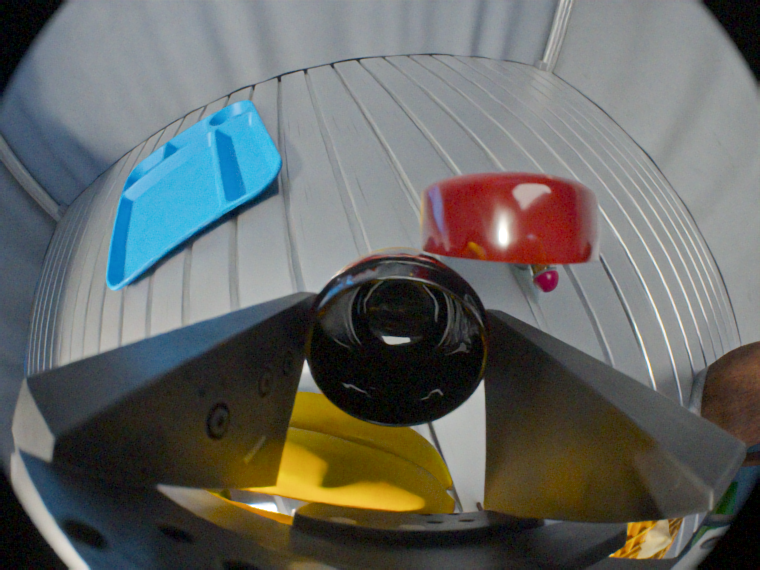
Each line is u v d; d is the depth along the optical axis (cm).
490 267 19.4
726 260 16.7
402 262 7.9
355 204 22.2
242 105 30.8
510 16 32.6
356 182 23.4
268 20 27.3
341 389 9.3
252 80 37.8
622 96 30.1
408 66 38.0
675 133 21.3
